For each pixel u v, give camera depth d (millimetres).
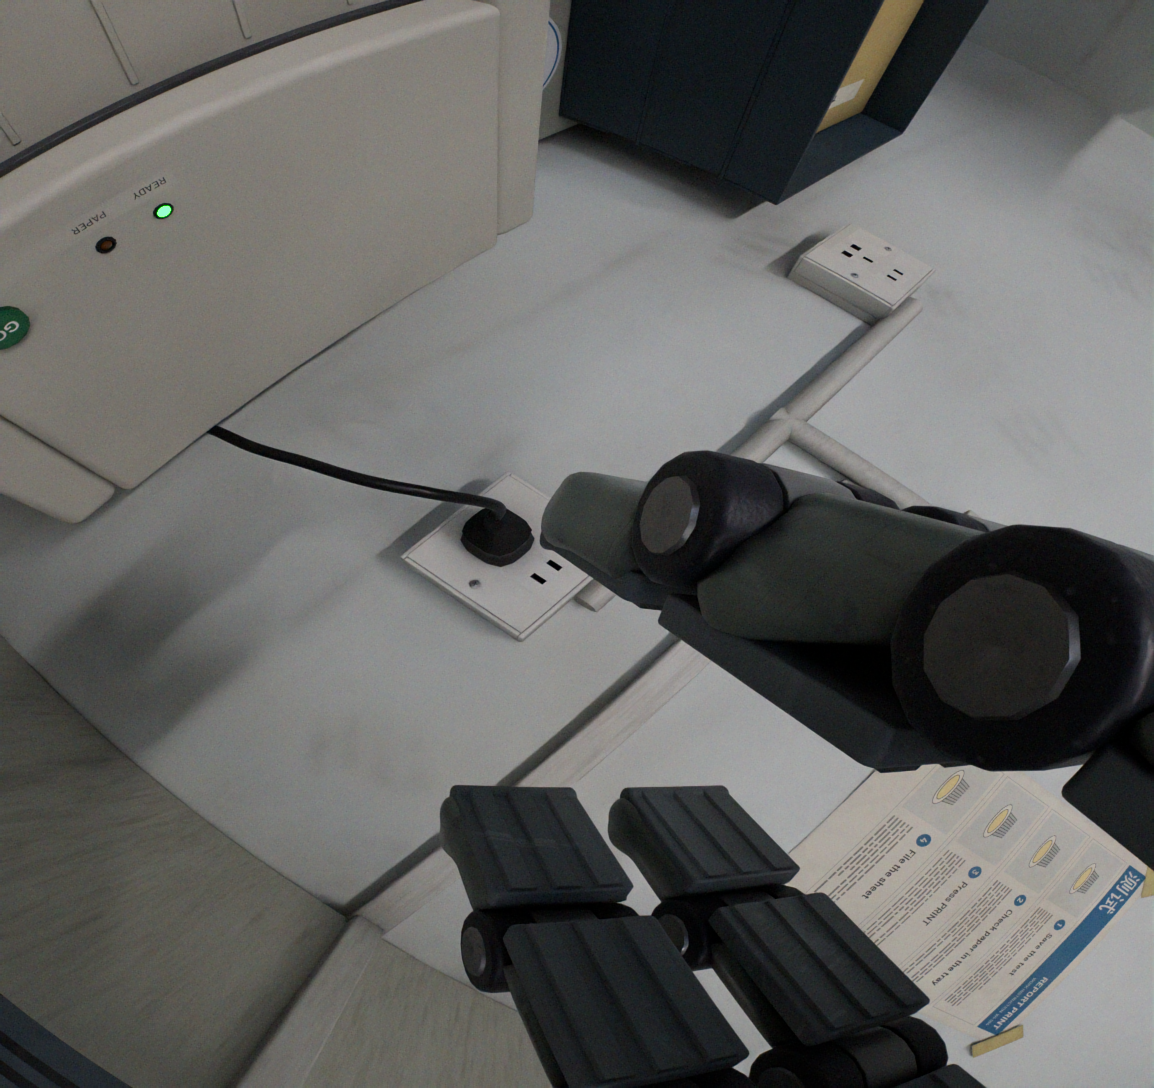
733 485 54
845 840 383
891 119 532
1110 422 499
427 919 356
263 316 264
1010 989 346
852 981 66
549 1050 56
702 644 53
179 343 239
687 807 107
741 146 442
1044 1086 312
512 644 413
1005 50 745
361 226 256
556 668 411
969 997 344
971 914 365
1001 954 355
